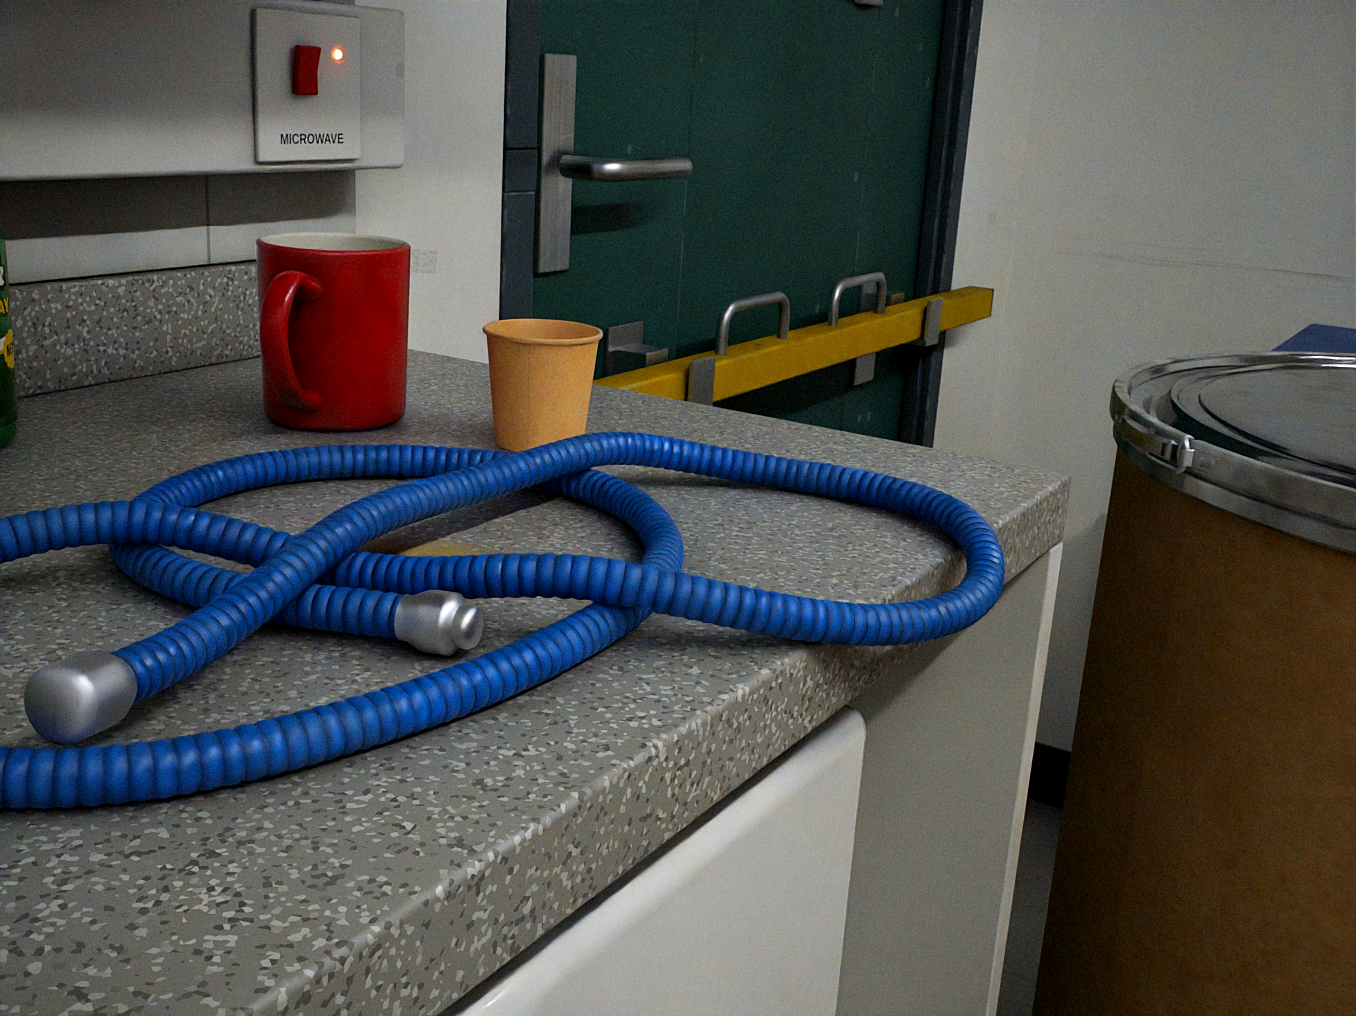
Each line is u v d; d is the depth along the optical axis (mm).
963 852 843
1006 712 809
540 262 1248
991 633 804
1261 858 885
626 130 1330
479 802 398
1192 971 938
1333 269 1988
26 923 332
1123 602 998
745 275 1577
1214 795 909
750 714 490
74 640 488
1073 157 2137
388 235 1048
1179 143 2057
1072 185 2147
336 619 493
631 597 498
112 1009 304
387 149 956
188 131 819
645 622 534
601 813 417
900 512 684
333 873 359
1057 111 2135
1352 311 1987
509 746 432
